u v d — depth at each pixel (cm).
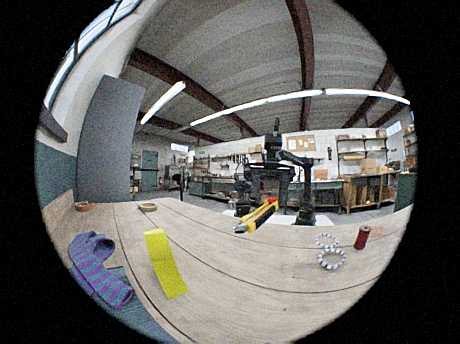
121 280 6.0
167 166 542.1
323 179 209.4
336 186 165.7
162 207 53.2
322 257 13.3
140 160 437.3
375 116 146.0
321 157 242.7
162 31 72.2
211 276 14.3
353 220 104.3
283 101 263.0
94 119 39.4
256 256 20.3
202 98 224.5
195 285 11.5
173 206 57.5
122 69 86.9
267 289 10.1
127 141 64.6
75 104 15.1
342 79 115.2
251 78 194.2
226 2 41.3
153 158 510.7
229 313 5.8
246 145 378.5
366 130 149.0
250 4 41.9
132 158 411.8
